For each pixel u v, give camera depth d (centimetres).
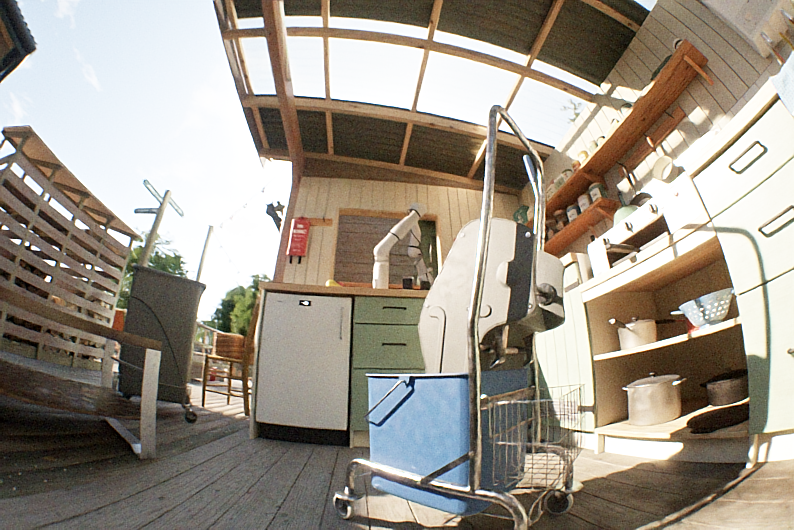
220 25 136.0
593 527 35.1
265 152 266.5
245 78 190.4
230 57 164.3
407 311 163.9
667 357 99.5
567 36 133.4
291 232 226.3
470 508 39.5
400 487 50.3
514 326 53.4
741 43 38.4
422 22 148.2
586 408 93.8
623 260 93.9
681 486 33.6
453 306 59.4
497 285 53.4
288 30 146.9
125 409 65.6
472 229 61.5
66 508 17.1
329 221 238.6
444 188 268.6
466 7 134.0
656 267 70.7
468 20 141.8
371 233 328.8
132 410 67.8
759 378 27.7
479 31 148.3
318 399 138.9
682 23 67.5
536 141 227.8
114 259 240.7
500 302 51.9
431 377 54.2
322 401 138.7
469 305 51.4
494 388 50.8
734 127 35.7
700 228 53.3
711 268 79.8
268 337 148.4
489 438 46.0
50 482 20.3
